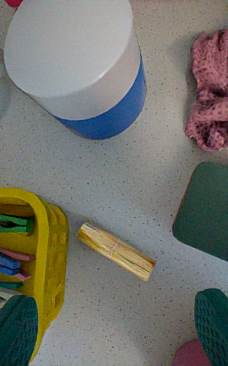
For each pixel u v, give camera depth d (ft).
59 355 0.711
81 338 0.703
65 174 0.803
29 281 0.763
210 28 0.757
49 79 0.503
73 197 0.782
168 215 0.697
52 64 0.508
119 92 0.565
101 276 0.718
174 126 0.736
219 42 0.689
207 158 0.696
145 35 0.812
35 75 0.514
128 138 0.767
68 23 0.516
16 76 0.528
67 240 0.734
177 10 0.798
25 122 0.878
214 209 0.572
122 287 0.698
